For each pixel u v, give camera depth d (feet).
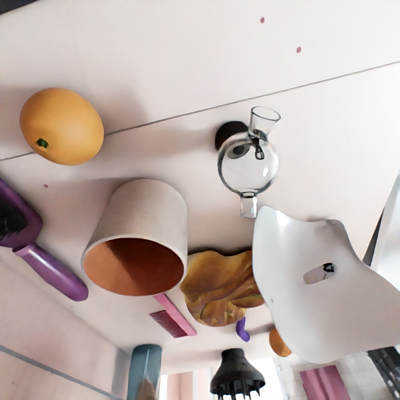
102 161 0.614
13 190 0.628
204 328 1.358
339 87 0.546
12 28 0.427
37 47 0.448
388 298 0.686
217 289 0.820
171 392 6.460
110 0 0.415
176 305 1.150
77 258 0.856
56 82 0.488
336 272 0.727
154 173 0.652
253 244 0.647
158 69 0.489
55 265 0.804
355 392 6.304
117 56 0.468
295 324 0.637
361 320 0.698
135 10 0.426
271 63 0.501
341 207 0.807
